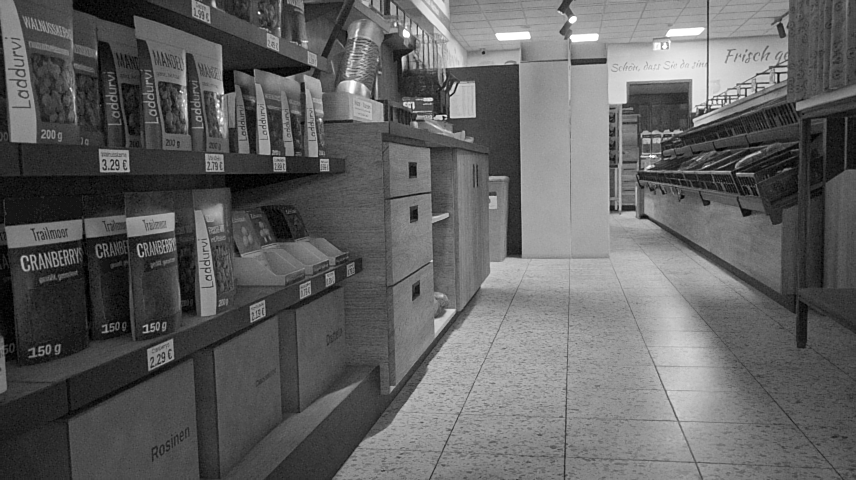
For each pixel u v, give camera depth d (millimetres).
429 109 3560
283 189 2121
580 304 3918
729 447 1874
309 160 1798
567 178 5910
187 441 1244
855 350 2811
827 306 2511
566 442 1937
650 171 8363
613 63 15438
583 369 2640
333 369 1952
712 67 15102
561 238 5959
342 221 2098
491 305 3955
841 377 2461
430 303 2639
